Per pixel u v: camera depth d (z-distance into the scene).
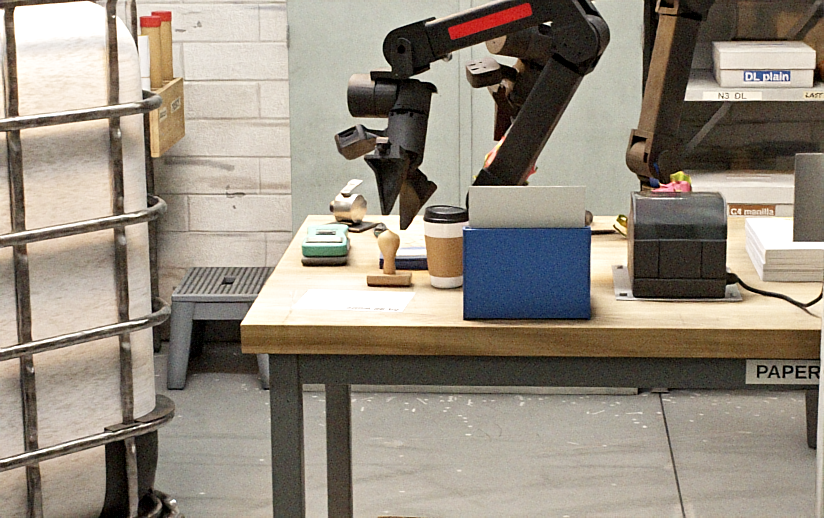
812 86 4.827
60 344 3.534
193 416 4.848
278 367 2.448
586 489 4.284
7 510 3.555
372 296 2.538
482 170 2.611
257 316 2.441
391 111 2.642
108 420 3.681
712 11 5.236
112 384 3.674
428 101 2.641
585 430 4.704
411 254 2.716
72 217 3.549
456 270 2.570
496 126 2.923
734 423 4.748
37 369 3.549
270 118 5.393
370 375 2.444
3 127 3.377
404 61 2.607
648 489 4.280
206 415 4.856
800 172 2.289
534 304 2.406
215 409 4.905
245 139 5.411
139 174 3.662
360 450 4.569
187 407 4.925
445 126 4.866
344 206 2.953
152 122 4.841
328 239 2.736
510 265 2.395
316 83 4.864
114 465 3.704
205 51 5.361
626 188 4.869
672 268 2.493
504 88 2.872
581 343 2.381
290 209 5.448
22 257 3.467
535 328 2.381
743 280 2.610
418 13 4.805
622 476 4.368
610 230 2.916
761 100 4.816
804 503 4.182
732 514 4.119
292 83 4.868
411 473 4.402
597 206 4.885
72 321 3.586
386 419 4.808
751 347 2.367
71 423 3.622
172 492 4.291
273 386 2.454
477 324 2.391
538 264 2.394
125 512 3.888
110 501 3.727
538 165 4.872
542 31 2.805
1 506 3.543
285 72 5.358
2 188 3.435
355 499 4.234
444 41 2.593
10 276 3.476
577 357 2.420
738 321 2.393
